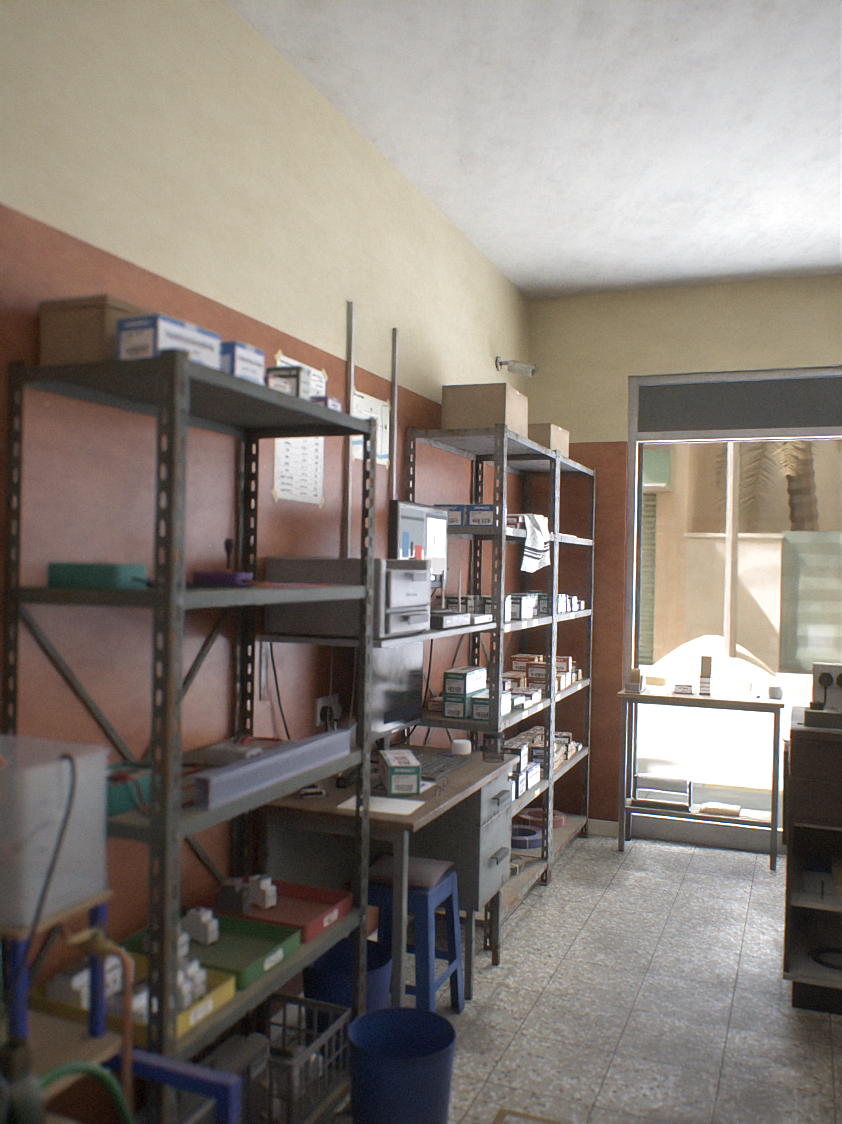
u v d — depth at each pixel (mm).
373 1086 2142
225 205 2473
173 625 1663
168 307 2261
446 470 4040
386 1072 2127
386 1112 2134
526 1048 2763
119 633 2122
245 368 1944
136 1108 2197
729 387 4936
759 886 4229
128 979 1521
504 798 3191
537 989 3157
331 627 2553
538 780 4126
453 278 4076
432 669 3931
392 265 3476
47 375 1769
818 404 4773
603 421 5032
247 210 2571
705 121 3065
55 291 1917
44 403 1897
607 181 3570
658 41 2600
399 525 2927
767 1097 2516
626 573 5015
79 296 1982
